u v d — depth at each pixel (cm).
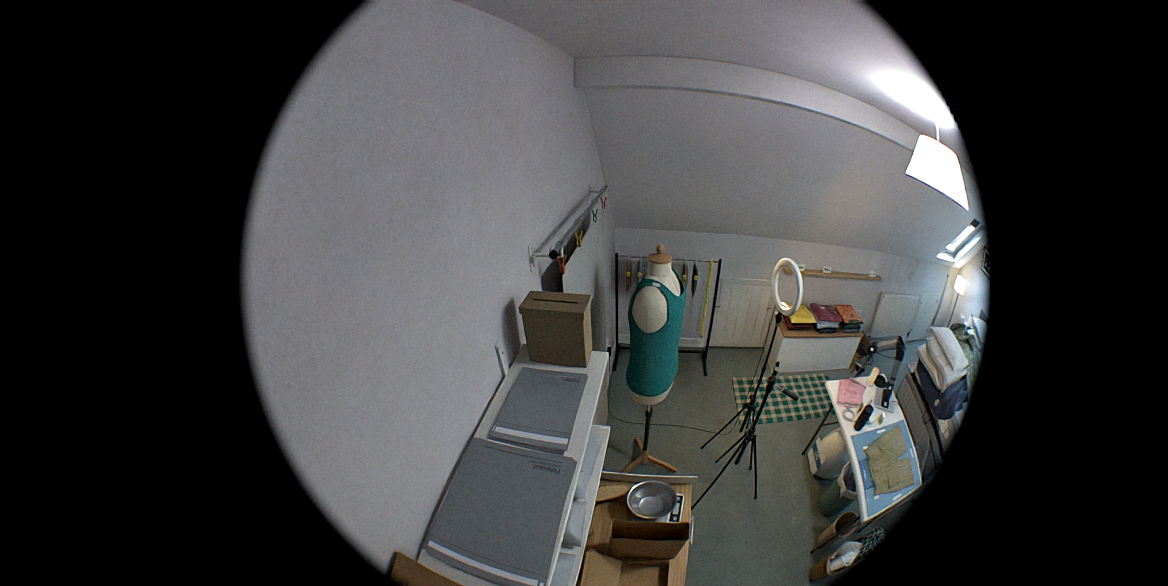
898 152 136.6
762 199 232.6
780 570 112.2
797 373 295.7
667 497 119.6
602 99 161.6
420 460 47.6
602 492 122.8
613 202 263.8
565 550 67.6
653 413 266.8
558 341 89.8
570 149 144.1
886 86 63.8
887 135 116.0
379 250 41.2
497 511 49.8
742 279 308.1
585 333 88.9
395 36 29.6
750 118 158.8
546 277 125.7
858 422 136.9
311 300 26.6
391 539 29.0
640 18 71.0
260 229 15.0
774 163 191.0
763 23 57.6
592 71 133.0
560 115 124.2
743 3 47.1
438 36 41.1
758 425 244.0
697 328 338.9
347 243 33.7
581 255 141.2
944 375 141.3
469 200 67.9
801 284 150.0
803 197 218.9
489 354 81.4
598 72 132.9
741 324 329.0
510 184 88.1
